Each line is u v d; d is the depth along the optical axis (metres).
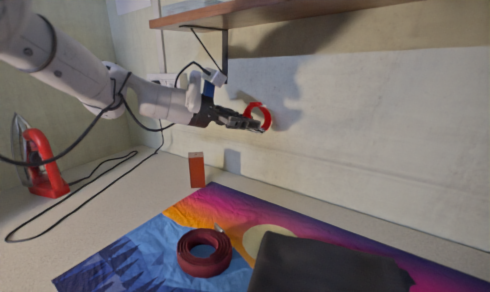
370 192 0.528
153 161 0.884
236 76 0.649
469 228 0.438
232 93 0.677
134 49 0.898
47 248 0.480
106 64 0.414
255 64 0.600
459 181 0.424
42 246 0.486
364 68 0.457
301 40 0.512
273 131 0.633
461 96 0.386
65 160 0.951
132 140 1.153
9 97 0.765
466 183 0.419
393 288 0.356
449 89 0.392
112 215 0.576
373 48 0.438
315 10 0.413
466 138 0.399
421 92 0.416
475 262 0.403
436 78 0.398
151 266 0.425
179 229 0.516
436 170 0.440
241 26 0.568
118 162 0.890
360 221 0.515
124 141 1.138
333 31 0.469
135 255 0.451
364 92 0.471
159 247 0.468
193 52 0.717
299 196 0.618
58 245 0.487
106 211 0.593
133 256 0.449
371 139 0.491
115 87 0.408
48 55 0.259
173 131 0.916
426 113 0.421
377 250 0.436
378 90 0.455
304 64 0.525
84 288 0.389
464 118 0.393
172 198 0.637
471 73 0.371
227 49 0.634
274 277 0.373
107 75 0.360
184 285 0.386
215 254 0.406
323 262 0.401
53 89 0.854
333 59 0.485
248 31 0.582
